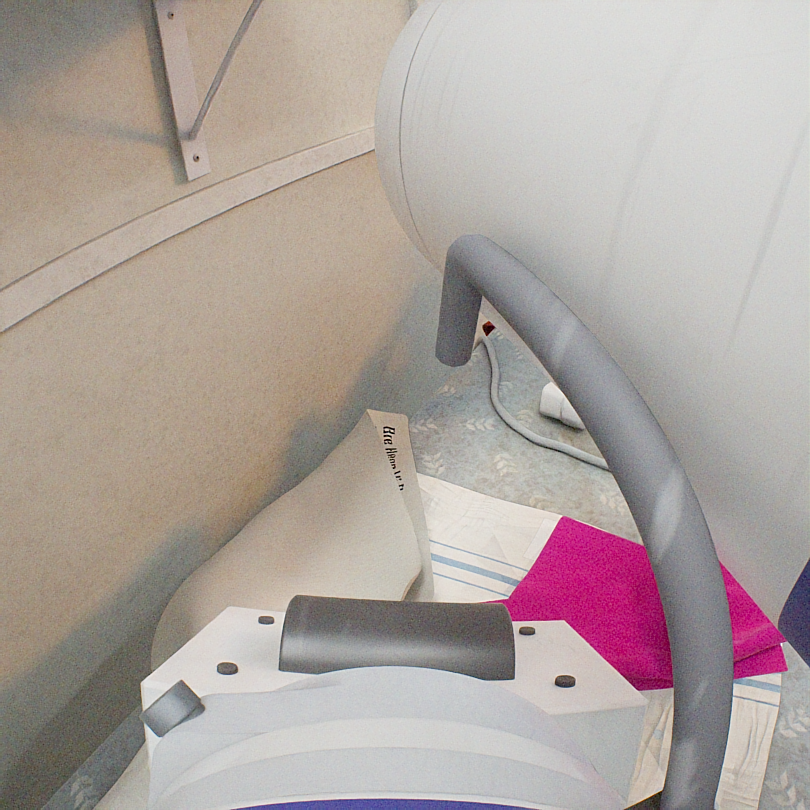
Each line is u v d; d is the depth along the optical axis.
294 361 0.533
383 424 0.469
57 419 0.329
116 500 0.389
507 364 0.544
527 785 0.057
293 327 0.518
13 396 0.295
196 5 0.313
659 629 0.296
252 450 0.515
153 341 0.385
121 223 0.332
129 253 0.333
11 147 0.247
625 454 0.051
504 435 0.460
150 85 0.311
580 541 0.361
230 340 0.453
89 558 0.375
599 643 0.294
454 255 0.076
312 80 0.436
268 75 0.394
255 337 0.478
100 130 0.293
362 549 0.339
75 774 0.240
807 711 0.236
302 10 0.394
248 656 0.149
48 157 0.270
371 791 0.051
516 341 0.098
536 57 0.065
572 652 0.163
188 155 0.352
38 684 0.344
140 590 0.429
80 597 0.373
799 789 0.205
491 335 0.591
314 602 0.158
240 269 0.439
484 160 0.078
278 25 0.381
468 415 0.485
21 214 0.267
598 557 0.349
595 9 0.056
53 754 0.364
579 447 0.441
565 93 0.059
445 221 0.098
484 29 0.078
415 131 0.099
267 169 0.414
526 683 0.139
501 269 0.067
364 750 0.063
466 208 0.087
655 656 0.281
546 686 0.136
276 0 0.368
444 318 0.090
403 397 0.747
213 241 0.406
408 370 0.738
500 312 0.068
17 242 0.271
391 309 0.659
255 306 0.467
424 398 0.803
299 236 0.488
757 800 0.203
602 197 0.056
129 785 0.235
